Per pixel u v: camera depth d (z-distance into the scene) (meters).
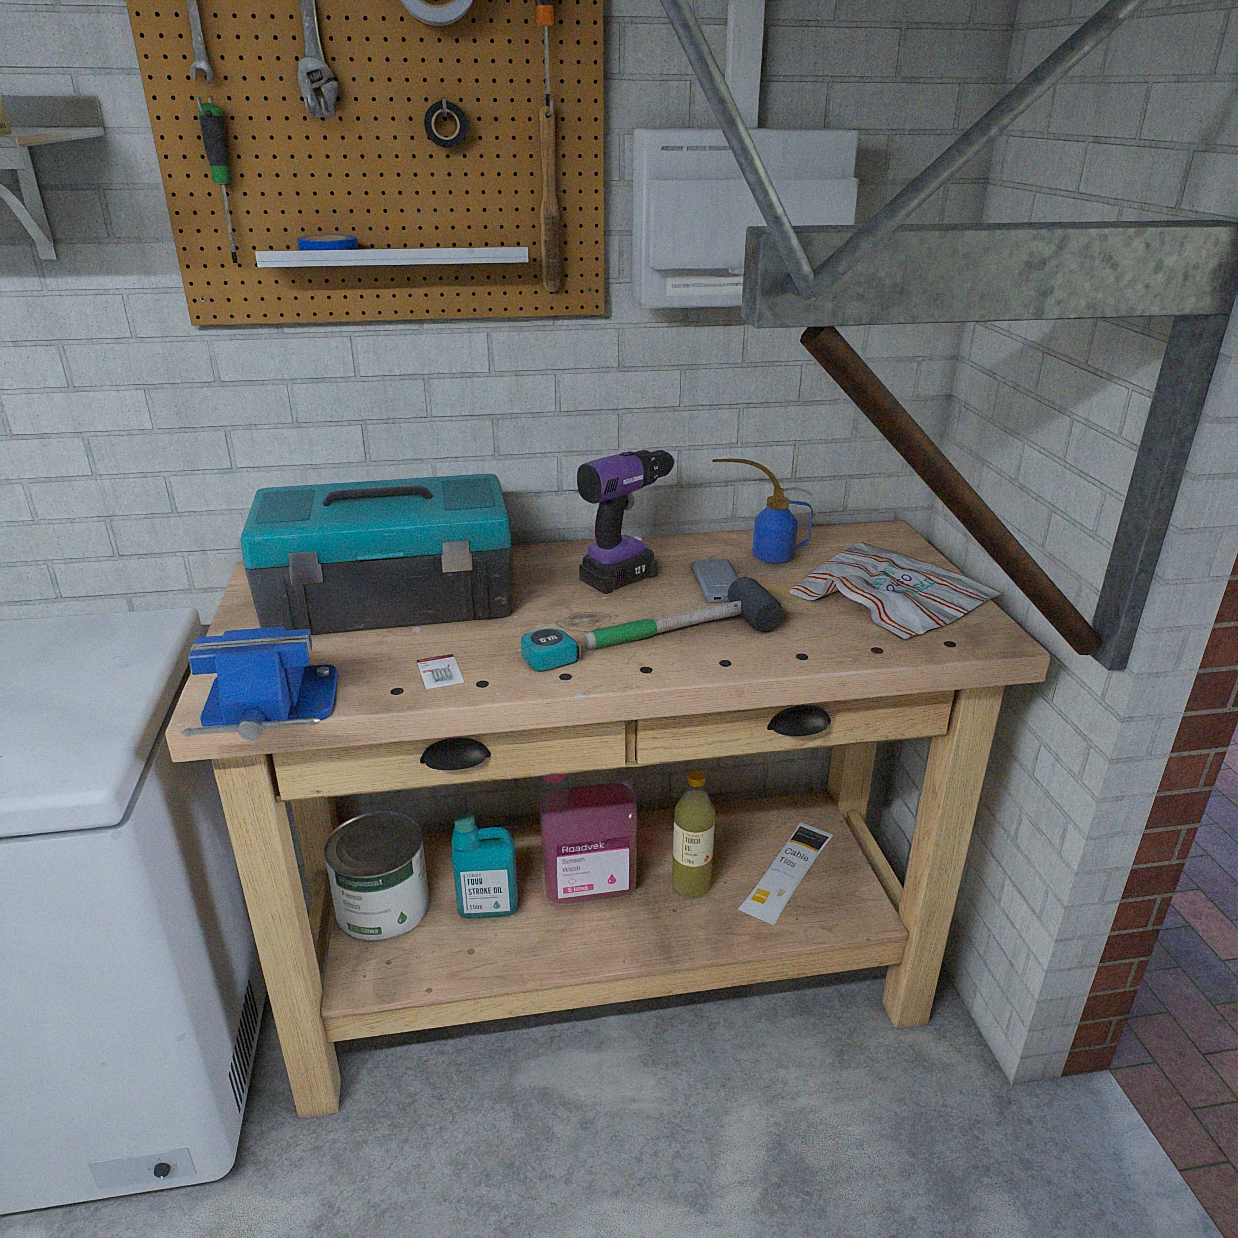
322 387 1.635
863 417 1.831
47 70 1.367
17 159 1.123
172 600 1.767
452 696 1.366
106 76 1.382
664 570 1.730
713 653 1.476
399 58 1.411
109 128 1.411
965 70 1.573
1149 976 2.044
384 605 1.512
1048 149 1.492
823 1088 1.808
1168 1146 1.713
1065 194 1.460
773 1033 1.913
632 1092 1.798
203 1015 1.522
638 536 1.867
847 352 1.119
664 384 1.734
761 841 2.040
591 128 1.497
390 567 1.481
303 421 1.656
